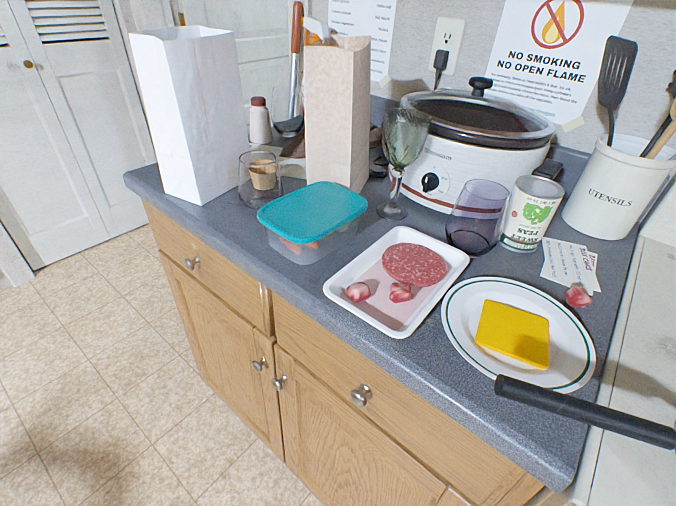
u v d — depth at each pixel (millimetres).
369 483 706
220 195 718
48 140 1611
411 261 562
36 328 1526
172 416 1264
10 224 1627
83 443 1178
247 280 638
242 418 1137
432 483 542
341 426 670
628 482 341
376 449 628
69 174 1724
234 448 1192
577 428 380
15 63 1416
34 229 1717
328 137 638
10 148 1522
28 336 1492
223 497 1081
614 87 544
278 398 839
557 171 626
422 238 609
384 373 489
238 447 1195
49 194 1703
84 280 1765
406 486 606
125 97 1776
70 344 1473
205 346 1032
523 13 709
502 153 591
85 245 1924
